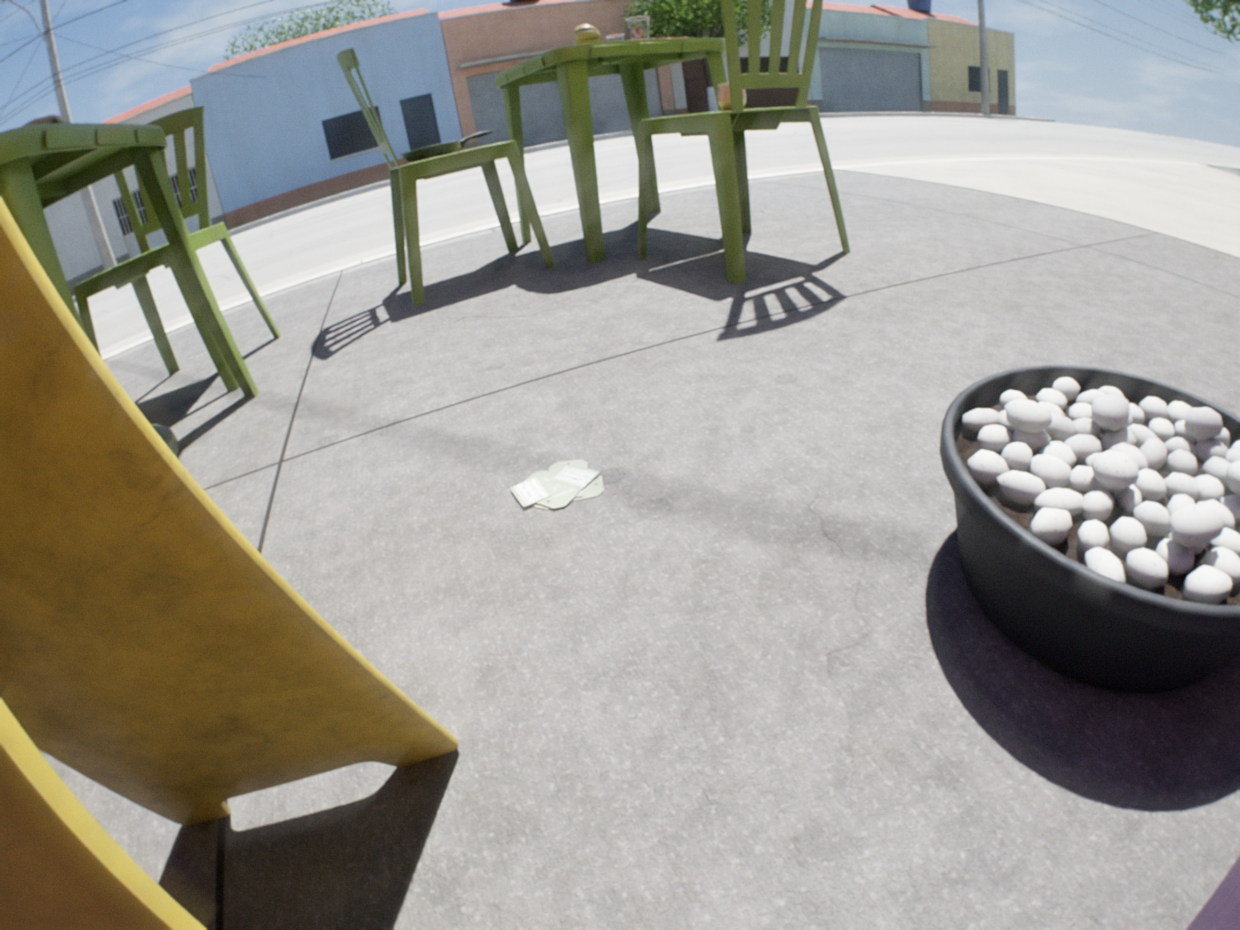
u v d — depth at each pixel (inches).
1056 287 50.04
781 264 63.68
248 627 10.83
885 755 16.45
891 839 14.09
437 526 30.34
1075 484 17.61
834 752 16.94
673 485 30.62
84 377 6.25
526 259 83.49
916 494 27.04
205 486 38.41
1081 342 38.91
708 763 17.41
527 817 16.48
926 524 25.15
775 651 20.82
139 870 3.72
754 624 22.08
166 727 11.86
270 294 105.30
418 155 67.57
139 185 56.36
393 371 51.58
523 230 92.39
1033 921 10.84
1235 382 30.84
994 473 18.70
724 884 13.96
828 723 17.88
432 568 27.47
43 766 3.24
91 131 26.62
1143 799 12.48
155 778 13.20
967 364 37.84
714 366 42.32
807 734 17.69
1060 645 16.25
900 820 14.52
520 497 31.17
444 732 17.62
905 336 42.99
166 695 11.10
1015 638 18.35
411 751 17.53
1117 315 42.88
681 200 113.81
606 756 18.13
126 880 3.48
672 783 16.98
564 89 64.96
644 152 64.61
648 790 16.88
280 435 43.80
